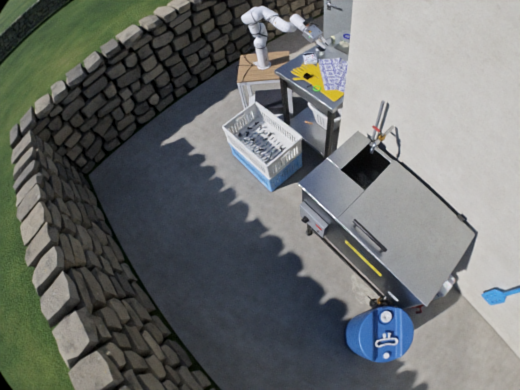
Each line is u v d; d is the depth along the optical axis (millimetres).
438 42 963
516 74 726
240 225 2531
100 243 2234
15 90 4718
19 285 2449
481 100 964
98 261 1880
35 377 1907
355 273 2244
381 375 1836
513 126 882
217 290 2292
